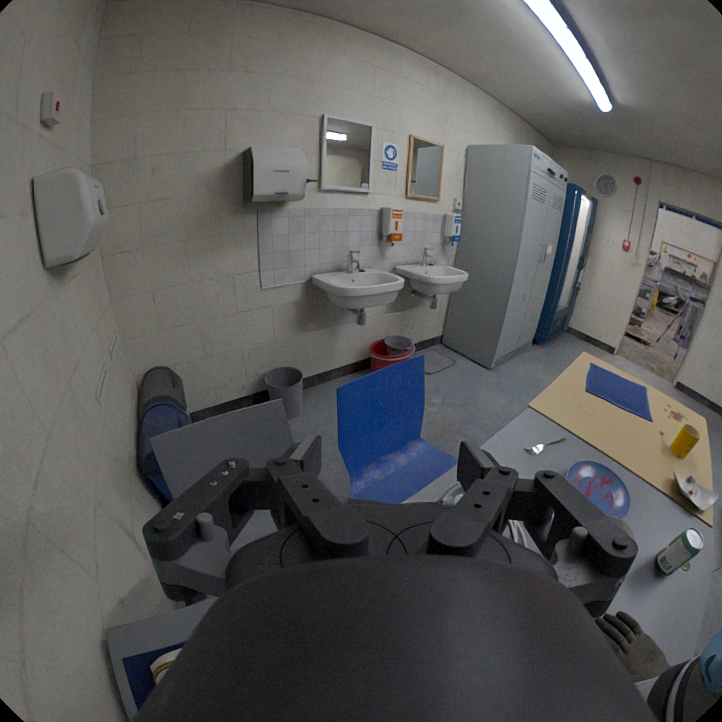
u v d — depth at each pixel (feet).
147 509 2.772
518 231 6.178
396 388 3.117
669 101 2.507
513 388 7.301
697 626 0.529
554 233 7.281
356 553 0.186
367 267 6.451
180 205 3.762
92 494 1.591
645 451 2.060
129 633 0.799
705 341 6.018
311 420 5.990
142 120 2.738
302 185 4.145
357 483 2.978
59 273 1.815
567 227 7.616
